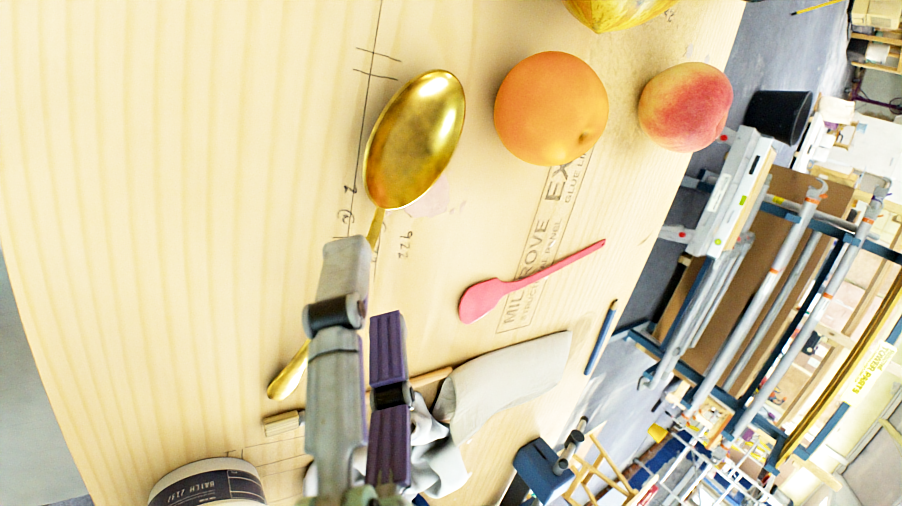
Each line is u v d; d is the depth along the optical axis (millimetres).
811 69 3165
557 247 337
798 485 6144
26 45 99
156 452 194
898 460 4450
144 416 181
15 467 268
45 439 279
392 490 100
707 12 320
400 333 152
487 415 347
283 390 218
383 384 136
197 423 202
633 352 3193
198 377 191
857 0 3283
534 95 179
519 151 204
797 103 2090
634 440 5697
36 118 110
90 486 176
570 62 179
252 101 152
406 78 187
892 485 4379
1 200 112
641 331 2886
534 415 493
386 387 136
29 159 113
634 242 432
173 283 164
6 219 115
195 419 200
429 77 176
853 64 4713
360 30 164
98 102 120
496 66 214
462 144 225
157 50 124
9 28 94
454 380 307
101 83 118
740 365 2092
